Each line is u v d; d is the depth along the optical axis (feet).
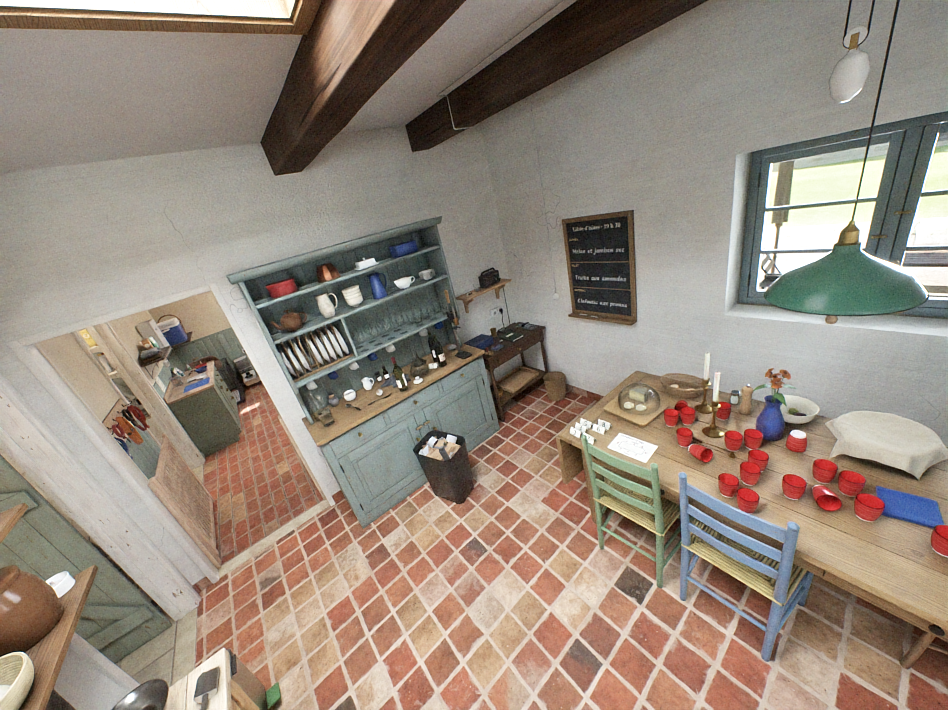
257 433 15.242
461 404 10.200
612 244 8.705
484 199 11.171
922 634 4.456
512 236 11.469
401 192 9.492
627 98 7.167
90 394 8.384
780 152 6.234
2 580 3.442
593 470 6.140
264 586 8.174
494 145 10.447
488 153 10.768
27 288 5.912
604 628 5.863
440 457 8.514
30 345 6.228
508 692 5.410
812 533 4.183
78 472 6.479
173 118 5.201
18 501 5.927
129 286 6.660
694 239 7.302
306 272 8.355
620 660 5.436
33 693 3.102
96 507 6.682
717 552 5.165
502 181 10.800
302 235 8.263
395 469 9.265
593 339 10.609
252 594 8.058
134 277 6.678
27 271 5.876
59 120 4.400
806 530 4.229
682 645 5.421
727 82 5.896
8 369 5.962
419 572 7.571
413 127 8.939
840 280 3.469
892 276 3.320
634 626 5.790
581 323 10.716
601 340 10.379
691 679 5.052
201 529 9.095
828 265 3.618
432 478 9.000
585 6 4.797
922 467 4.339
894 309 3.245
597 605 6.200
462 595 6.912
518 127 9.522
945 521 3.959
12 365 5.980
